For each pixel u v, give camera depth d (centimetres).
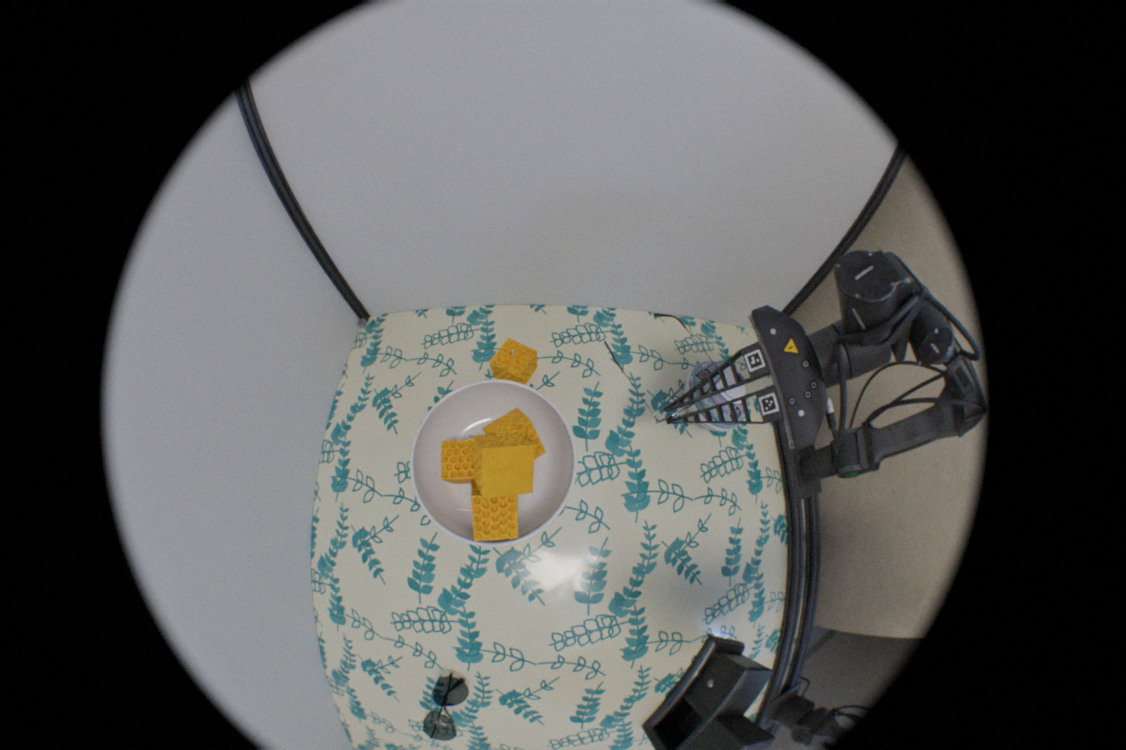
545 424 39.4
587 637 30.0
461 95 14.7
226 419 17.8
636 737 19.3
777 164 16.2
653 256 40.0
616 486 39.7
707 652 25.8
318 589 29.3
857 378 30.9
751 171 19.6
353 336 49.6
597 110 17.4
